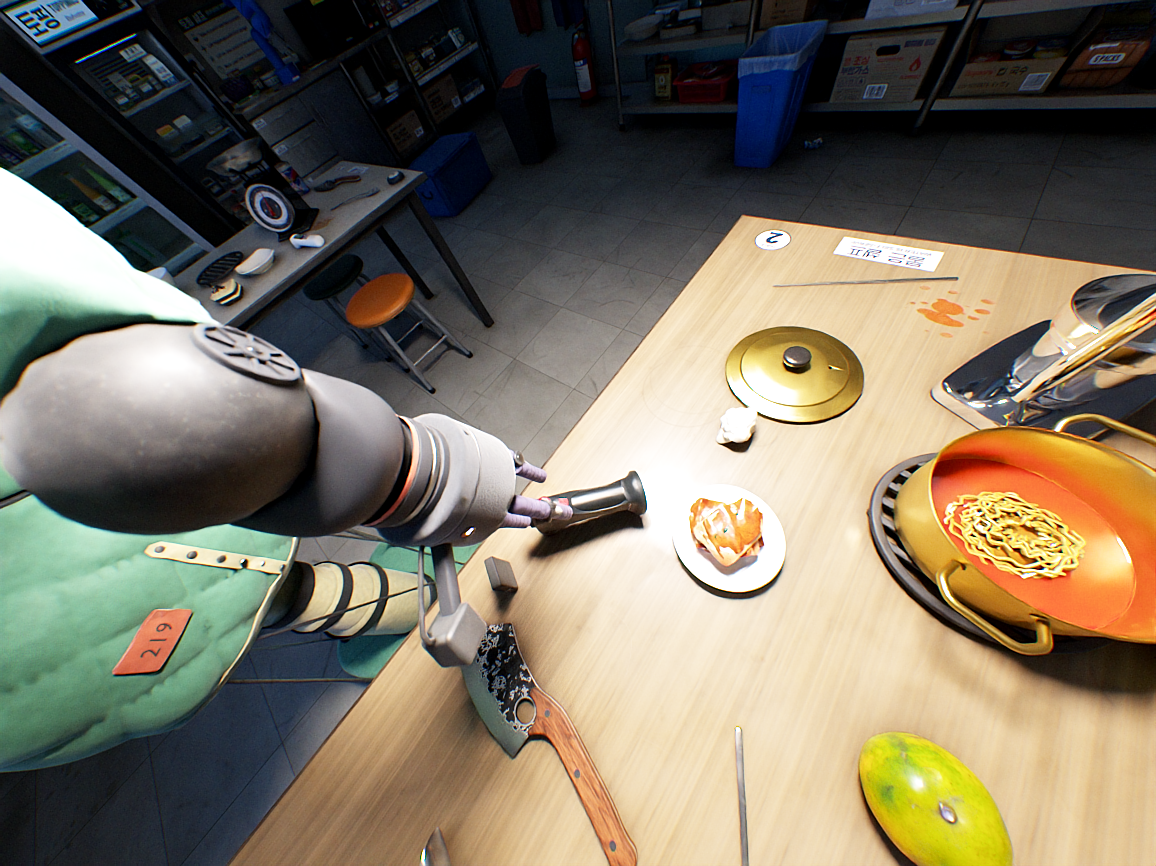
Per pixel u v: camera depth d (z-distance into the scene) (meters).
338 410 0.144
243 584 0.501
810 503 0.411
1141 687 0.283
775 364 0.493
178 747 1.199
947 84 1.729
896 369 0.466
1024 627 0.290
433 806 0.359
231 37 2.587
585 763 0.334
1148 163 1.388
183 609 0.439
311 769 0.404
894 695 0.315
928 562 0.319
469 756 0.372
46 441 0.092
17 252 0.099
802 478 0.428
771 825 0.295
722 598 0.386
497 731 0.370
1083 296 0.353
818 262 0.595
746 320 0.571
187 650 0.443
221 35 2.551
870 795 0.268
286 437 0.126
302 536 0.156
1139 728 0.273
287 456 0.128
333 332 2.328
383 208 1.256
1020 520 0.324
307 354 2.272
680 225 1.956
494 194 2.768
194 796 1.108
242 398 0.114
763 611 0.371
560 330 1.771
